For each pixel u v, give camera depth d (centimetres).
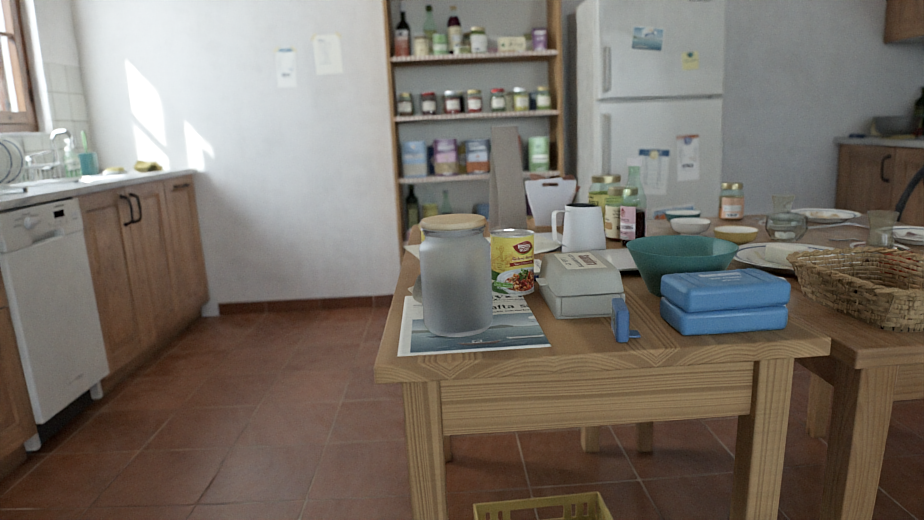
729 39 334.3
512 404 79.9
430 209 335.7
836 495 88.1
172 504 171.8
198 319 352.5
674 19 262.2
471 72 331.8
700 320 77.0
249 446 203.9
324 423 218.6
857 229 152.9
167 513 167.5
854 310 86.3
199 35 324.3
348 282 358.3
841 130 347.9
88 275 228.6
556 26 302.0
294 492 176.3
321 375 262.6
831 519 89.6
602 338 78.8
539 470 182.3
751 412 81.1
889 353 75.4
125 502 173.1
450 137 339.4
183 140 336.6
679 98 276.0
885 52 338.5
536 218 168.6
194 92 331.0
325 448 200.9
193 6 320.8
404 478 181.5
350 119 337.4
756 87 340.8
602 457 187.5
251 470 188.9
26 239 192.9
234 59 327.9
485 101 335.6
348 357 282.4
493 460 189.2
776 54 337.0
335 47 328.4
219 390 250.9
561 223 166.0
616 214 138.4
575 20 302.0
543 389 79.6
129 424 222.7
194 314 347.0
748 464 82.4
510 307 94.0
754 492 82.7
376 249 354.5
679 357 74.4
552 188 167.1
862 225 153.1
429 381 77.1
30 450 198.6
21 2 284.7
